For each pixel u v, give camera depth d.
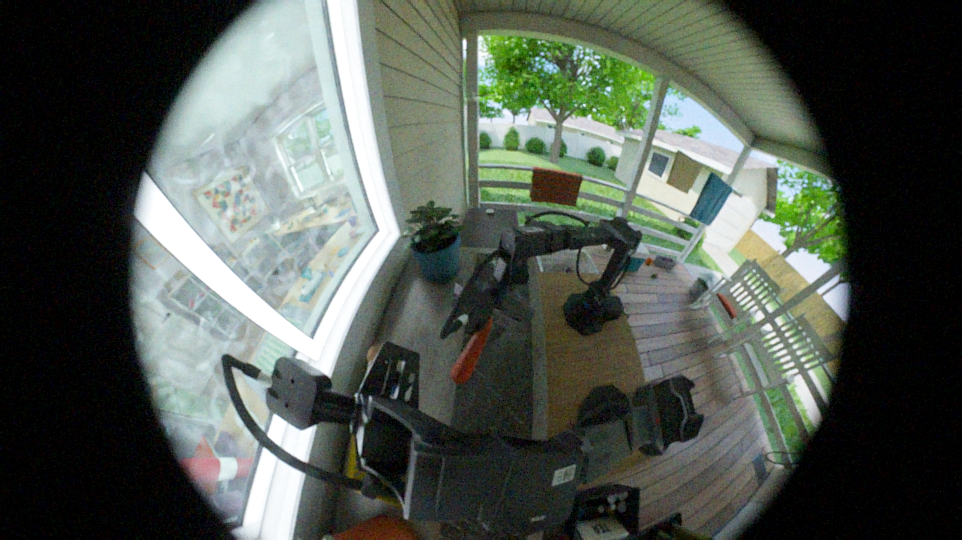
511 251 0.268
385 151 0.420
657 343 1.215
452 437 0.070
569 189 1.607
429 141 0.717
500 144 9.973
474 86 0.949
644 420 0.111
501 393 0.389
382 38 0.173
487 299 0.236
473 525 0.149
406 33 0.226
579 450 0.074
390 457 0.066
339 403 0.085
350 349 0.359
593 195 1.659
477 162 1.522
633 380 0.472
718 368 0.825
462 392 0.389
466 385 0.402
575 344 0.605
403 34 0.219
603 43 0.472
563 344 0.609
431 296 0.590
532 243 0.266
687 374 0.917
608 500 0.398
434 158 0.832
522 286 0.621
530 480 0.054
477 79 0.901
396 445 0.073
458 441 0.069
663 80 0.510
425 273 0.602
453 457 0.054
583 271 1.722
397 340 0.476
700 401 0.695
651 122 0.854
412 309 0.553
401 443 0.076
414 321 0.524
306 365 0.081
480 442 0.077
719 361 0.871
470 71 0.840
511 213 1.650
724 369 0.786
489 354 0.462
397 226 0.602
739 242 3.638
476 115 1.163
